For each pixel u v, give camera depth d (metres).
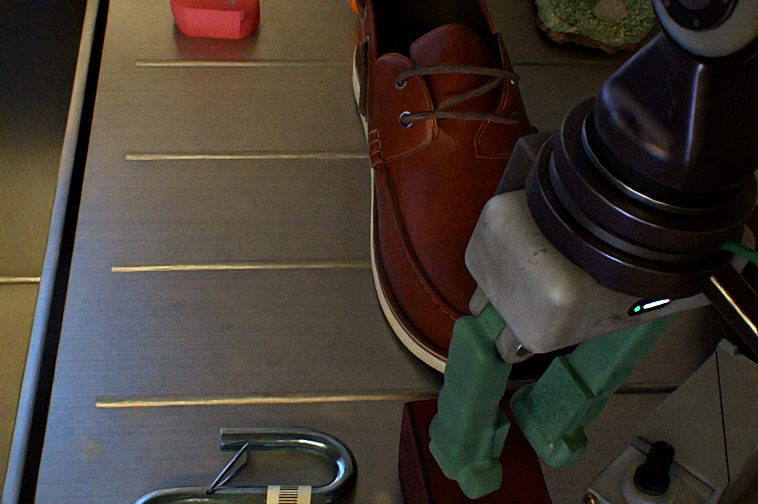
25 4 0.849
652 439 0.517
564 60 0.780
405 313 0.597
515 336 0.378
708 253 0.359
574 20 0.778
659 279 0.356
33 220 0.997
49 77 0.895
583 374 0.460
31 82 0.897
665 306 0.392
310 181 0.688
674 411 0.528
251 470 0.548
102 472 0.543
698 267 0.359
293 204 0.674
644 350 0.450
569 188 0.358
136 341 0.598
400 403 0.579
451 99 0.603
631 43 0.783
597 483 0.502
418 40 0.632
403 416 0.515
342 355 0.598
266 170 0.693
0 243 1.013
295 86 0.750
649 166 0.340
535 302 0.364
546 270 0.360
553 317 0.362
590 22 0.774
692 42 0.315
